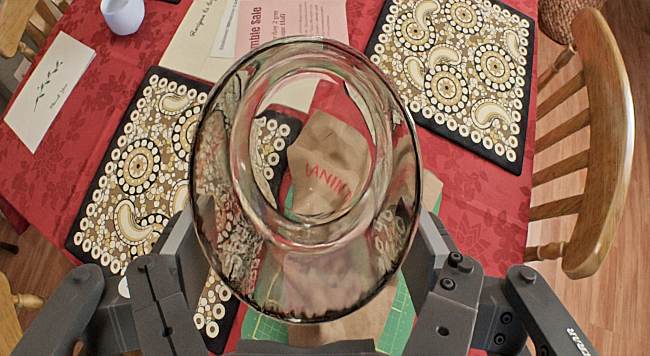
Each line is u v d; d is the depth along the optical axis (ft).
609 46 1.606
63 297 0.235
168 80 1.888
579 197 1.584
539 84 2.284
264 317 1.441
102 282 0.265
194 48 1.964
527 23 2.006
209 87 1.857
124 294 0.271
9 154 1.773
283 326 1.427
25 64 3.621
